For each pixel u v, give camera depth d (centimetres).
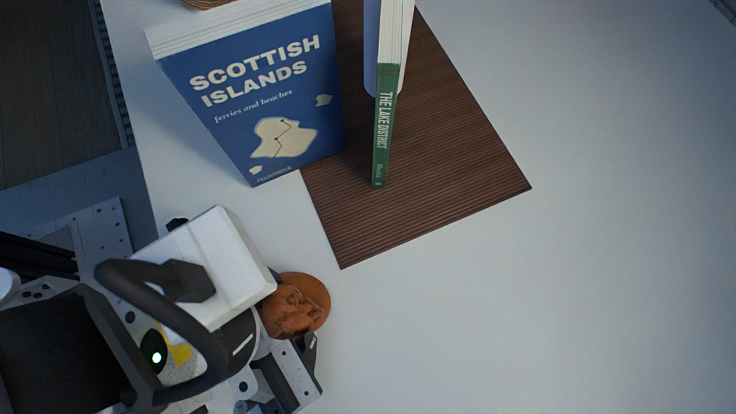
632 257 38.6
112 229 65.4
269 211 39.1
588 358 34.9
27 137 125.1
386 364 34.1
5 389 9.6
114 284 7.4
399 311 35.8
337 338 34.8
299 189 40.1
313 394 22.0
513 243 38.7
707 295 37.4
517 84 46.1
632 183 41.7
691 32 50.2
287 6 22.8
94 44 140.1
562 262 38.1
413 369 34.0
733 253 39.1
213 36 21.8
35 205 67.6
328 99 31.8
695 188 41.7
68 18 144.2
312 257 37.5
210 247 11.9
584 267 38.0
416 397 33.2
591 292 37.1
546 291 37.0
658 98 46.1
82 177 69.8
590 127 44.2
